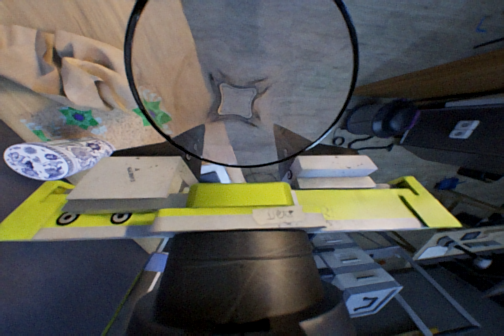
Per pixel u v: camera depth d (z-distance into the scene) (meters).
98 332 0.308
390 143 1.665
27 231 0.056
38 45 0.215
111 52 0.227
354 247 0.986
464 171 1.978
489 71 0.654
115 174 0.064
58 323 0.260
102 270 0.354
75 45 0.207
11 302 0.223
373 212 0.067
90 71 0.217
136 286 0.171
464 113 1.118
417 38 1.206
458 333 0.937
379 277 0.795
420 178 2.009
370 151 1.678
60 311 0.267
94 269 0.339
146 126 0.313
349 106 1.396
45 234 0.056
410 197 0.071
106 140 0.315
